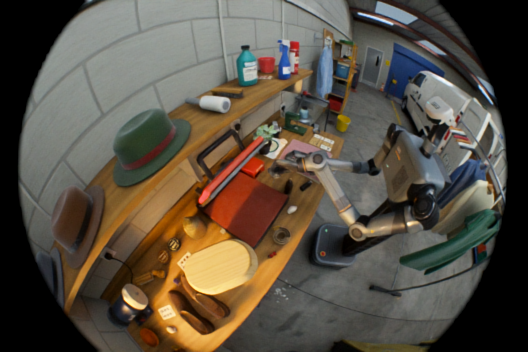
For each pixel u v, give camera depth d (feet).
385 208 2.371
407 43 8.850
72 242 0.407
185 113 1.664
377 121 10.329
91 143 0.921
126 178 0.976
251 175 3.059
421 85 7.245
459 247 0.927
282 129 4.240
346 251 3.622
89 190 0.883
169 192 2.327
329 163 2.643
